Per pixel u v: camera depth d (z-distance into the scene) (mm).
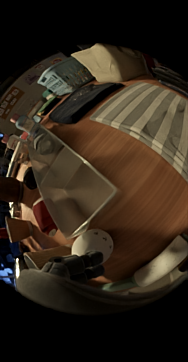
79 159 189
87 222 153
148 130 121
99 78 227
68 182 191
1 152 2865
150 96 126
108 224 136
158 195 110
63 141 232
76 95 272
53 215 153
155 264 58
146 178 124
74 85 295
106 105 182
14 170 414
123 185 139
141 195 123
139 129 126
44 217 137
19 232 178
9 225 153
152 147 122
